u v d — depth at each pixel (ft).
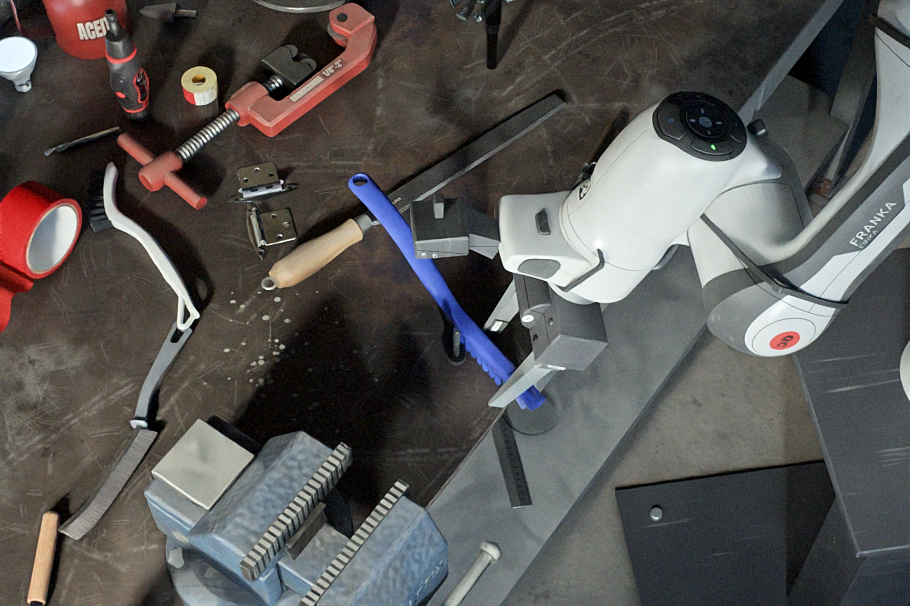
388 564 3.706
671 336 7.210
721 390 7.797
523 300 4.090
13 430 4.466
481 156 4.947
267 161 4.993
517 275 4.145
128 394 4.526
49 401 4.517
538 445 6.909
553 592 7.218
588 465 6.850
